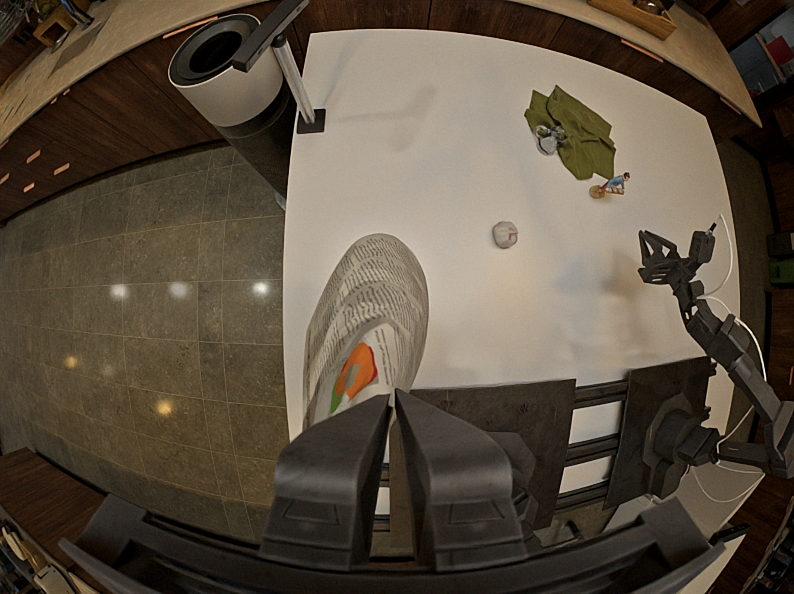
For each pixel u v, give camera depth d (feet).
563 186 2.020
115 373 4.537
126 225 4.597
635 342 2.010
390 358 0.493
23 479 2.795
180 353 4.581
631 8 1.528
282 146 2.784
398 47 2.022
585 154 1.971
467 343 1.986
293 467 0.207
